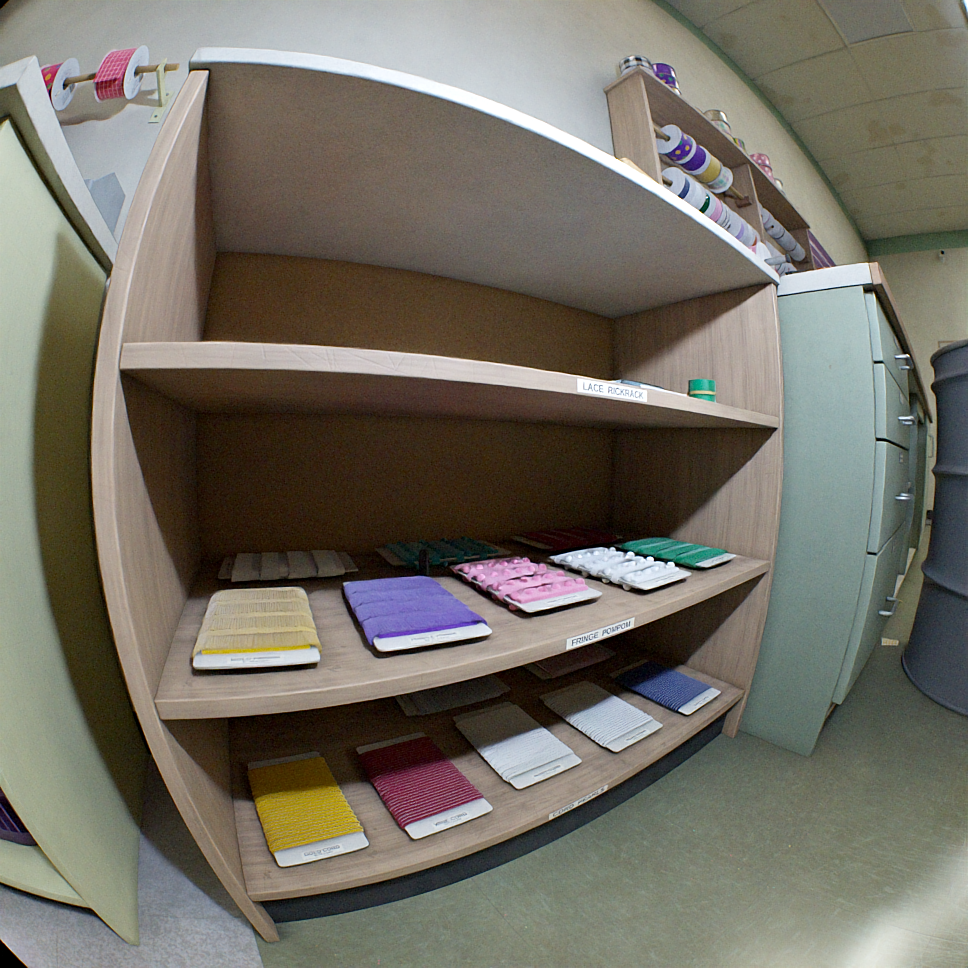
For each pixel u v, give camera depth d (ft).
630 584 1.753
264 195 1.336
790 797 1.546
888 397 1.734
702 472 2.590
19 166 0.384
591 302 2.867
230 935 0.685
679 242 1.808
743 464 2.332
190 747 0.882
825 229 7.186
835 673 1.807
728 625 2.380
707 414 1.687
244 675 0.919
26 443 0.852
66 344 1.108
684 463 2.711
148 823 1.090
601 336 3.160
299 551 2.037
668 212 1.542
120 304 0.617
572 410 1.833
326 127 0.998
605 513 3.283
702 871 1.215
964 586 1.821
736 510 2.375
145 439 0.899
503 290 2.685
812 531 2.038
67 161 0.602
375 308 2.259
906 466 2.516
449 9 2.208
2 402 0.668
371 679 1.010
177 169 0.705
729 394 2.396
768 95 5.960
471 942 0.942
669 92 2.968
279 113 0.873
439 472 2.541
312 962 0.699
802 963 0.497
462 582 1.900
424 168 1.315
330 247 1.936
